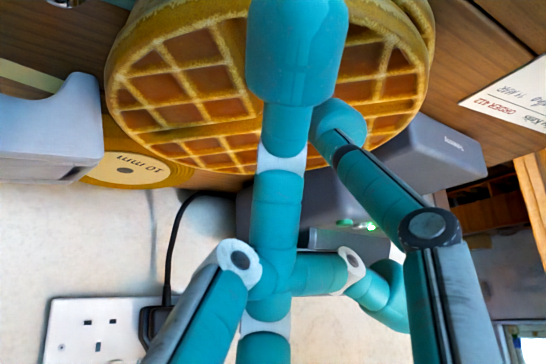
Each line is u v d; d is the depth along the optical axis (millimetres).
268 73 84
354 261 130
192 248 445
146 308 369
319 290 117
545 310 3109
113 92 176
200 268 96
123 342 362
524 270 3280
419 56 166
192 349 69
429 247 84
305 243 396
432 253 82
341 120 147
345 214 298
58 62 213
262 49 81
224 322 79
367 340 566
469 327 68
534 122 315
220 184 426
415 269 82
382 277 137
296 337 493
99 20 185
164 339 70
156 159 298
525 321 3176
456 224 86
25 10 177
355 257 133
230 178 409
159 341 71
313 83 84
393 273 136
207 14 135
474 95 269
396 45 157
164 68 161
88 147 209
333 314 542
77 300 350
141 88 176
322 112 151
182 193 459
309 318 515
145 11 147
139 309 380
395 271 137
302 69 81
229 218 488
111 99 181
